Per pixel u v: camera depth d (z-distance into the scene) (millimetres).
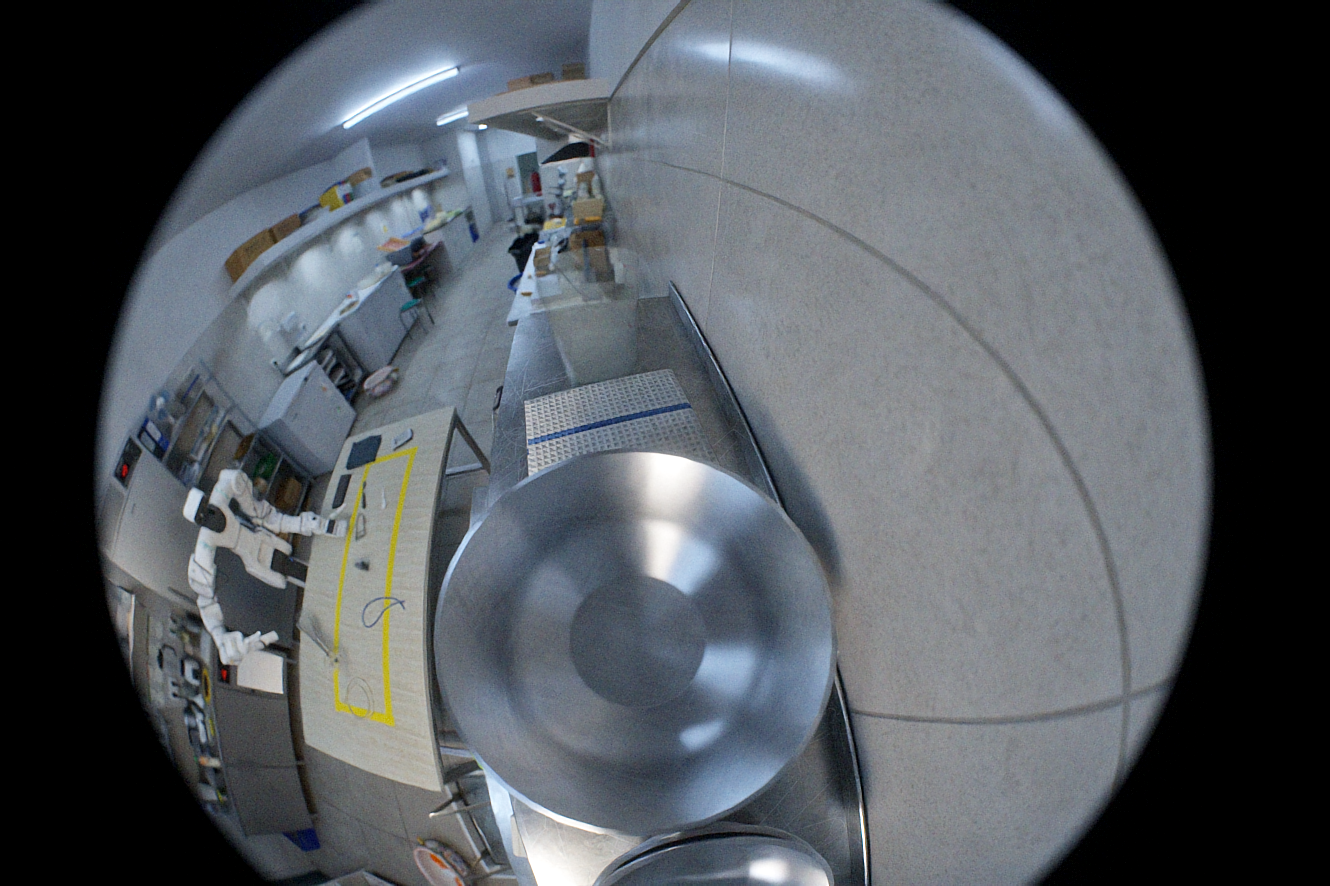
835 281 146
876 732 140
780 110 108
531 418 346
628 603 251
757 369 279
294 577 843
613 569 262
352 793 714
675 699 208
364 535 1029
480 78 1124
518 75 1359
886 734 130
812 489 224
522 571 223
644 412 349
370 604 884
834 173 105
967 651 85
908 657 125
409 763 584
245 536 572
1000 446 73
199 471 588
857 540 176
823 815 141
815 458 214
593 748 167
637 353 425
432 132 2510
